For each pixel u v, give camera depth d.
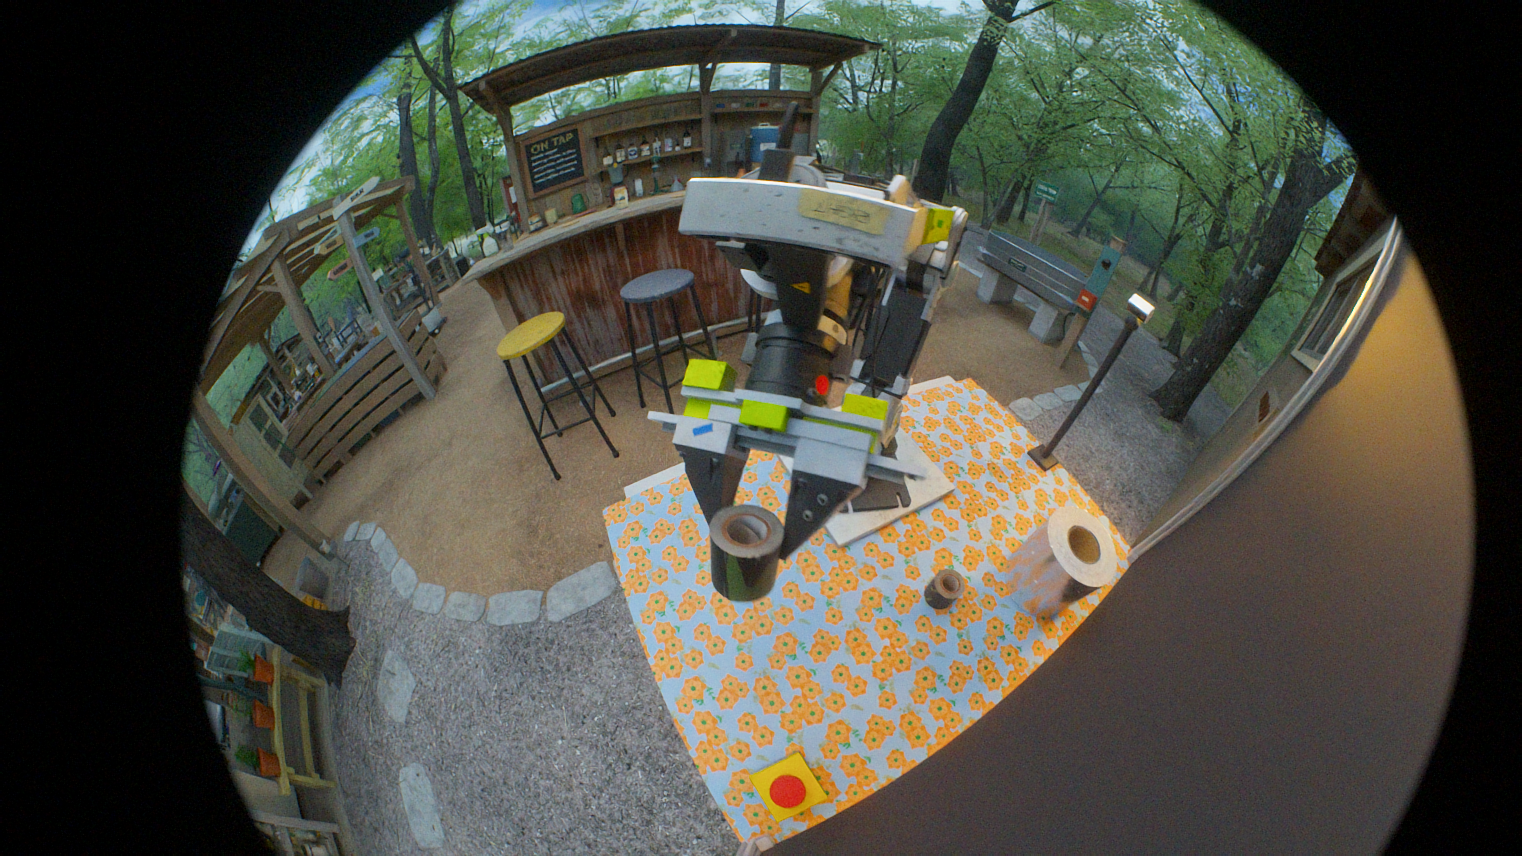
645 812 0.912
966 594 0.560
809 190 0.097
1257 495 0.239
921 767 0.398
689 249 1.665
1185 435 2.408
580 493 1.558
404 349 1.448
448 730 0.868
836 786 0.402
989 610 0.548
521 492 1.533
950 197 7.575
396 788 0.585
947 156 3.165
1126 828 0.089
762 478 0.649
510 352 0.999
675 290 1.240
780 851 0.316
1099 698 0.241
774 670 0.481
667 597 0.521
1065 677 0.360
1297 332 0.884
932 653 0.508
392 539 1.263
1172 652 0.198
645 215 1.335
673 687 0.453
